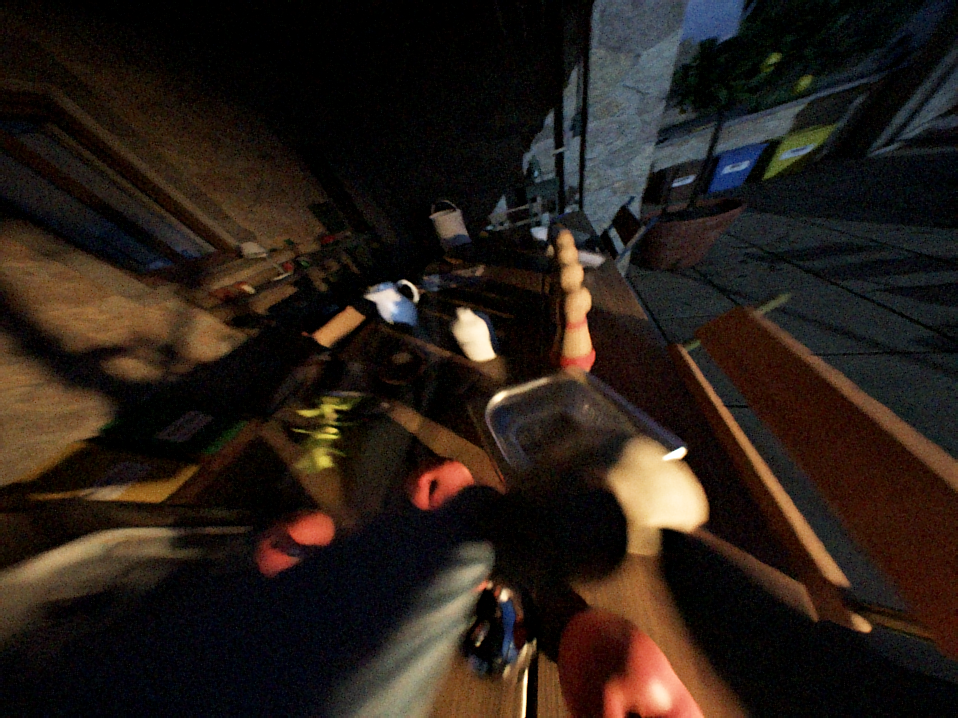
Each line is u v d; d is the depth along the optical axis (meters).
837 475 0.212
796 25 0.927
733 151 2.572
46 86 1.345
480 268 1.014
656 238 1.629
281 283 1.850
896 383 0.824
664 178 2.848
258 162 2.267
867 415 0.209
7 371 1.186
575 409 0.350
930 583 0.161
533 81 2.748
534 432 0.355
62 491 1.113
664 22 0.940
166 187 1.772
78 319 1.372
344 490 0.370
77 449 1.323
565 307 0.281
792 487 0.695
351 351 0.754
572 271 0.332
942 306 0.987
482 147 3.346
